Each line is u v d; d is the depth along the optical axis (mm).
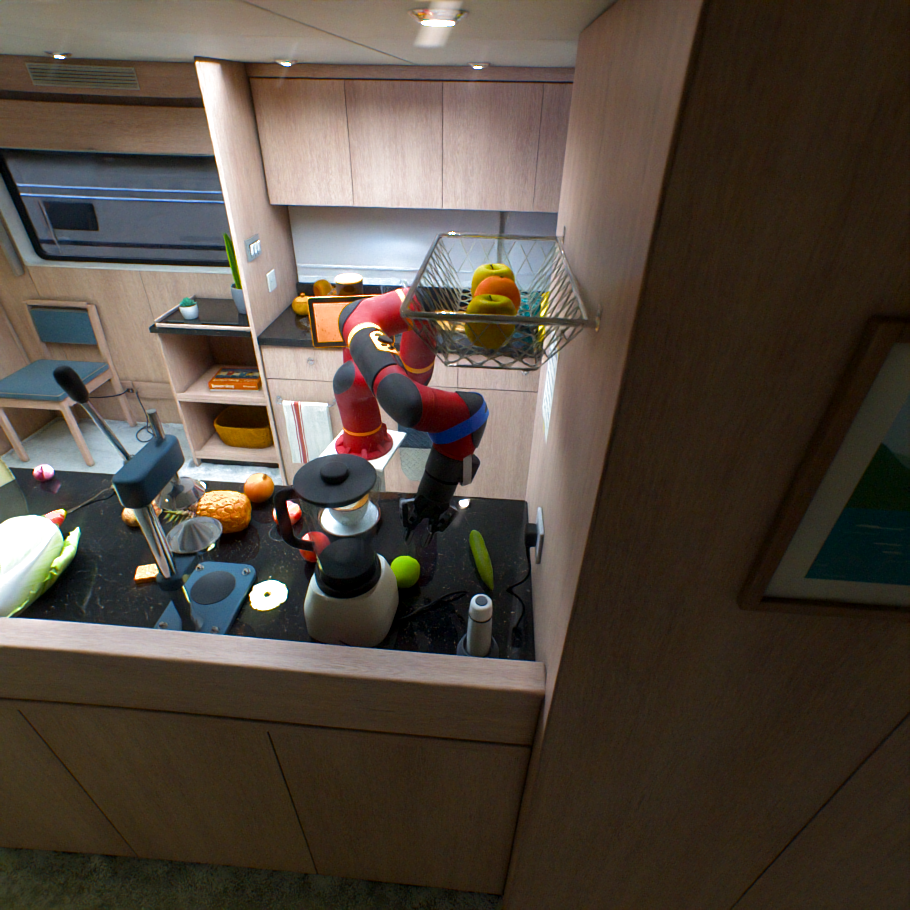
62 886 1442
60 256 2948
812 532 553
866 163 374
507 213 2550
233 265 2591
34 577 1083
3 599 1016
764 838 969
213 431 3169
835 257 410
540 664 880
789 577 592
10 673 962
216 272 2828
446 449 1036
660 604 645
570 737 833
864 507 530
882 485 514
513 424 2511
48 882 1450
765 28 339
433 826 1186
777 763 825
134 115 2390
